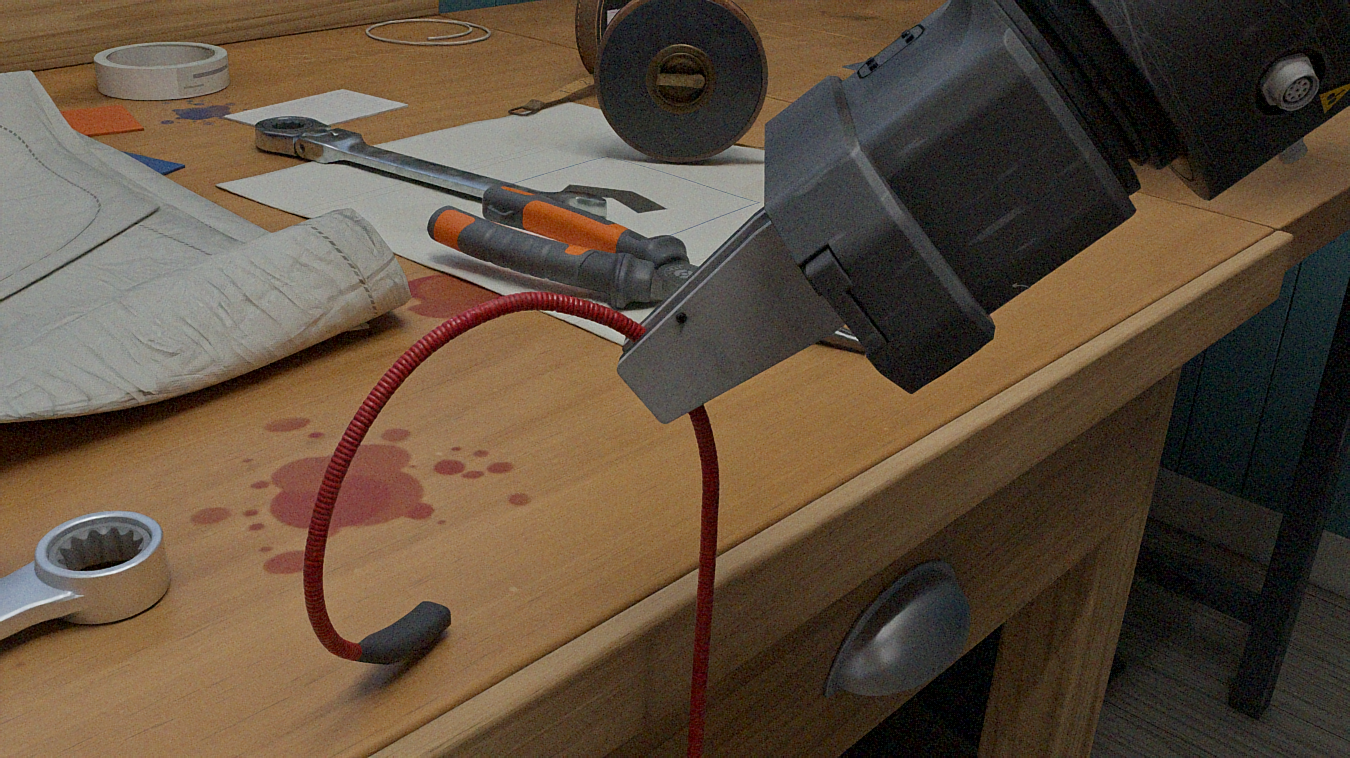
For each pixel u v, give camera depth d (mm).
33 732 343
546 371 558
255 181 774
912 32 337
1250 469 1891
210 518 442
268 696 362
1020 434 565
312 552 315
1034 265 284
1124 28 263
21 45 995
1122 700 1622
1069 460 685
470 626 395
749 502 468
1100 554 835
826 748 580
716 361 332
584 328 599
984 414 540
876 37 1277
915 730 1558
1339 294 1732
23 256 622
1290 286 1774
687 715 482
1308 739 1565
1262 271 752
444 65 1079
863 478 488
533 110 946
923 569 588
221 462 477
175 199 732
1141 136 286
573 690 383
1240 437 1887
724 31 801
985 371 578
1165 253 732
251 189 759
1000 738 936
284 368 550
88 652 375
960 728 1379
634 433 511
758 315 326
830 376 566
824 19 1353
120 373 491
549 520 451
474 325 324
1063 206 278
